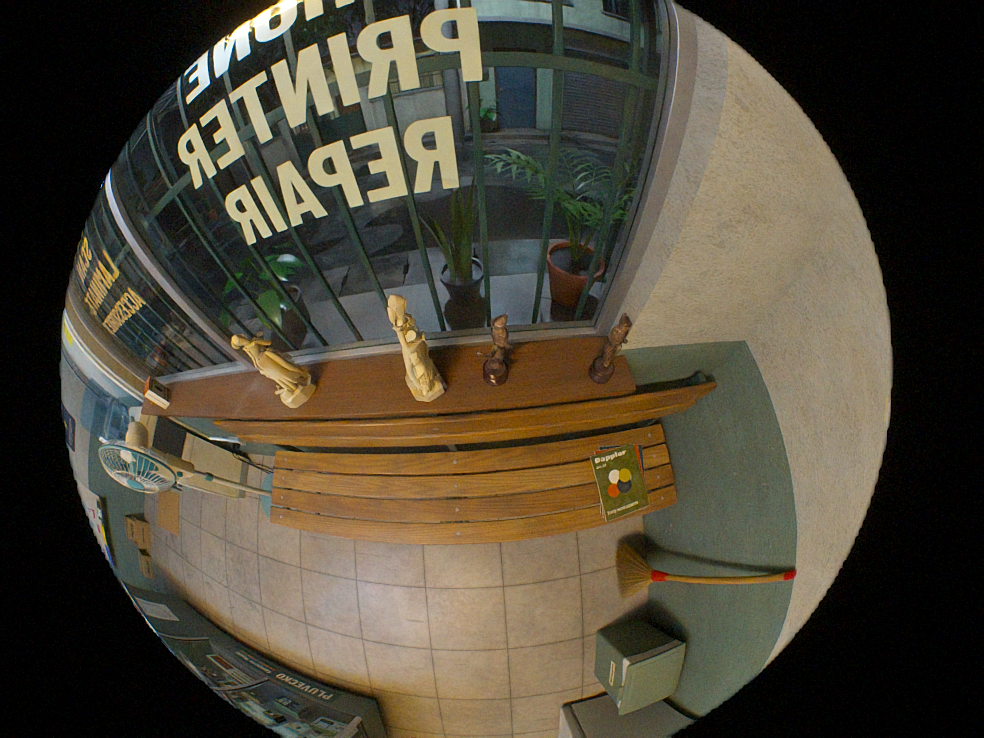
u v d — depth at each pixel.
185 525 1.146
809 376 0.315
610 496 0.892
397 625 0.983
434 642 0.931
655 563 0.972
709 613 0.475
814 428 0.287
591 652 0.819
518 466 0.999
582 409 0.678
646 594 0.951
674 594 0.742
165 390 0.622
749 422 0.547
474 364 0.613
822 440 0.252
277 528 1.246
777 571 0.266
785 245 0.256
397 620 1.000
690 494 0.820
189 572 0.921
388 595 1.078
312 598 1.031
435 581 1.124
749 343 0.543
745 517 0.492
